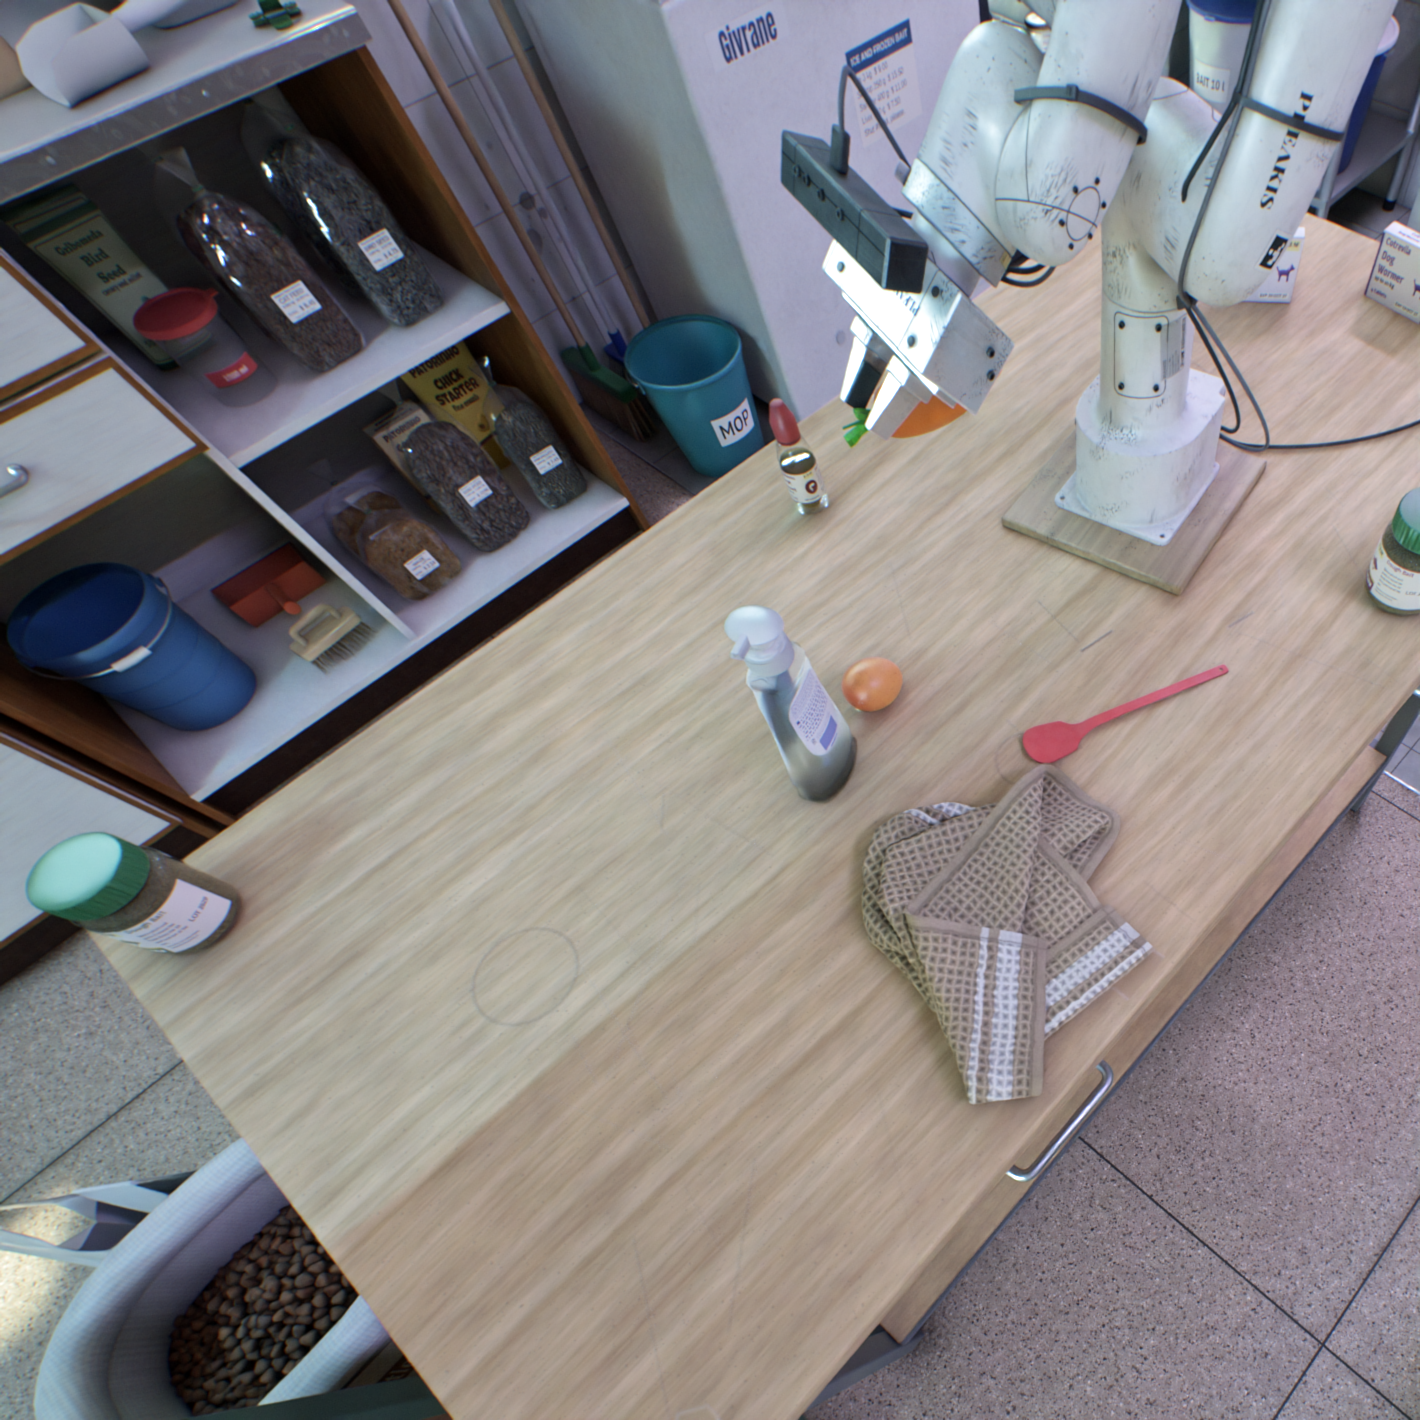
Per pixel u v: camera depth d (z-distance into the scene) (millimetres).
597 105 1658
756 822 645
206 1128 1430
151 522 1674
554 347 2050
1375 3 406
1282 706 679
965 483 791
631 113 1607
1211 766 657
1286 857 1368
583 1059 572
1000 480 792
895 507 781
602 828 646
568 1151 547
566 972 598
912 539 763
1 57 1033
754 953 601
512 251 1872
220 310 1504
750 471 805
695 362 1976
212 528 1751
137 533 1669
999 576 743
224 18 1127
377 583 1786
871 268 457
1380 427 810
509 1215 532
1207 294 518
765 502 787
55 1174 1404
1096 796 648
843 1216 527
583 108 1695
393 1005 591
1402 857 1589
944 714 683
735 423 1929
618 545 1965
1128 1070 1247
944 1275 1125
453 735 685
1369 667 693
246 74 1098
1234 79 2125
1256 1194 1349
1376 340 863
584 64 1593
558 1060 572
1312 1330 1268
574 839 643
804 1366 494
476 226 1799
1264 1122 1395
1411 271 843
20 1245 986
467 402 1787
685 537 771
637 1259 520
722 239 1709
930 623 723
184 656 1529
